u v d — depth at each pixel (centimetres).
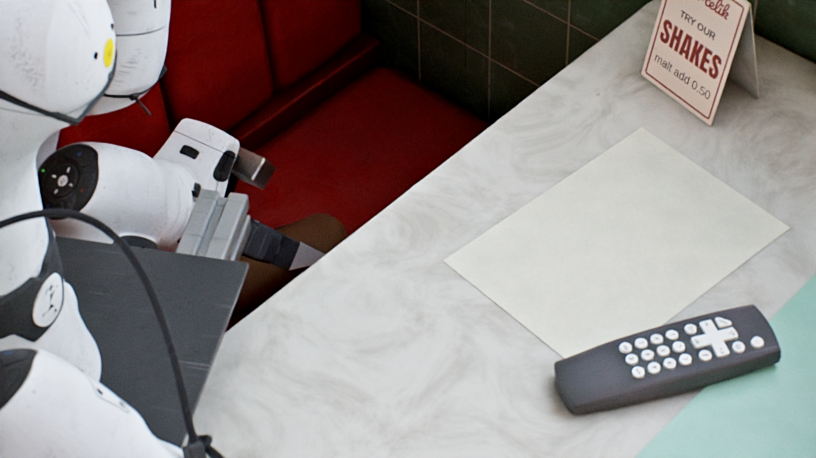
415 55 205.9
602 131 154.7
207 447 96.9
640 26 165.4
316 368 135.2
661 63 157.7
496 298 140.2
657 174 150.5
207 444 97.0
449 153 195.6
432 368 135.1
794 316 138.4
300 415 131.9
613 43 163.6
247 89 194.2
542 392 133.2
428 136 197.7
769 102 157.2
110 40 104.7
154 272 136.6
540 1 184.7
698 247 144.1
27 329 118.8
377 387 133.8
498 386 133.7
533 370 134.8
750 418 131.0
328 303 140.2
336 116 200.4
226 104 192.5
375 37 209.7
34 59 100.4
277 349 136.7
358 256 143.9
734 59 156.6
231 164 164.0
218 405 132.7
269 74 196.6
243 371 135.1
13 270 115.6
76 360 125.5
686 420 131.0
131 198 152.7
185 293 134.9
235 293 134.8
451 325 138.3
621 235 145.2
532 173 150.9
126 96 147.1
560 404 132.4
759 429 130.3
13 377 89.5
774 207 147.5
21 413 88.4
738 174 150.5
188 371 129.2
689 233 145.3
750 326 134.8
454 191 149.4
